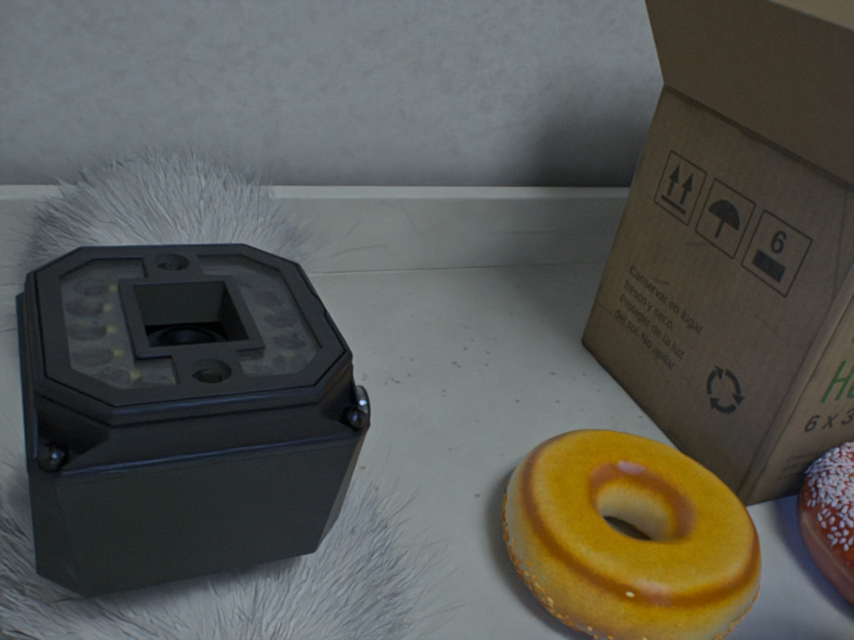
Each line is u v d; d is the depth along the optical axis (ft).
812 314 1.115
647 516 1.137
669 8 1.182
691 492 1.110
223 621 0.626
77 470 0.488
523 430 1.368
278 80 1.552
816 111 1.012
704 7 1.100
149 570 0.557
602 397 1.485
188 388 0.513
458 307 1.676
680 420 1.377
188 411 0.502
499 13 1.626
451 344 1.555
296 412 0.538
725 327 1.265
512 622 1.035
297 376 0.546
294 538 0.601
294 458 0.553
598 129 1.864
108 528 0.520
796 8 0.939
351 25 1.540
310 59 1.550
